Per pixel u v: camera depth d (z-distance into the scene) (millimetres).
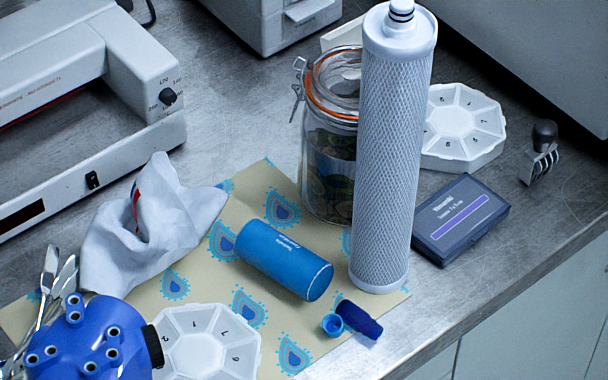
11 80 1190
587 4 1203
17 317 1149
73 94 1279
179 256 1158
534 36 1300
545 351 1536
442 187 1276
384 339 1140
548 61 1301
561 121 1348
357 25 1336
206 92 1374
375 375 1112
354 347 1134
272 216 1242
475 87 1385
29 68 1202
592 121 1290
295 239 1221
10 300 1166
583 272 1437
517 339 1426
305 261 1143
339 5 1438
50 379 870
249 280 1184
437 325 1152
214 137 1324
